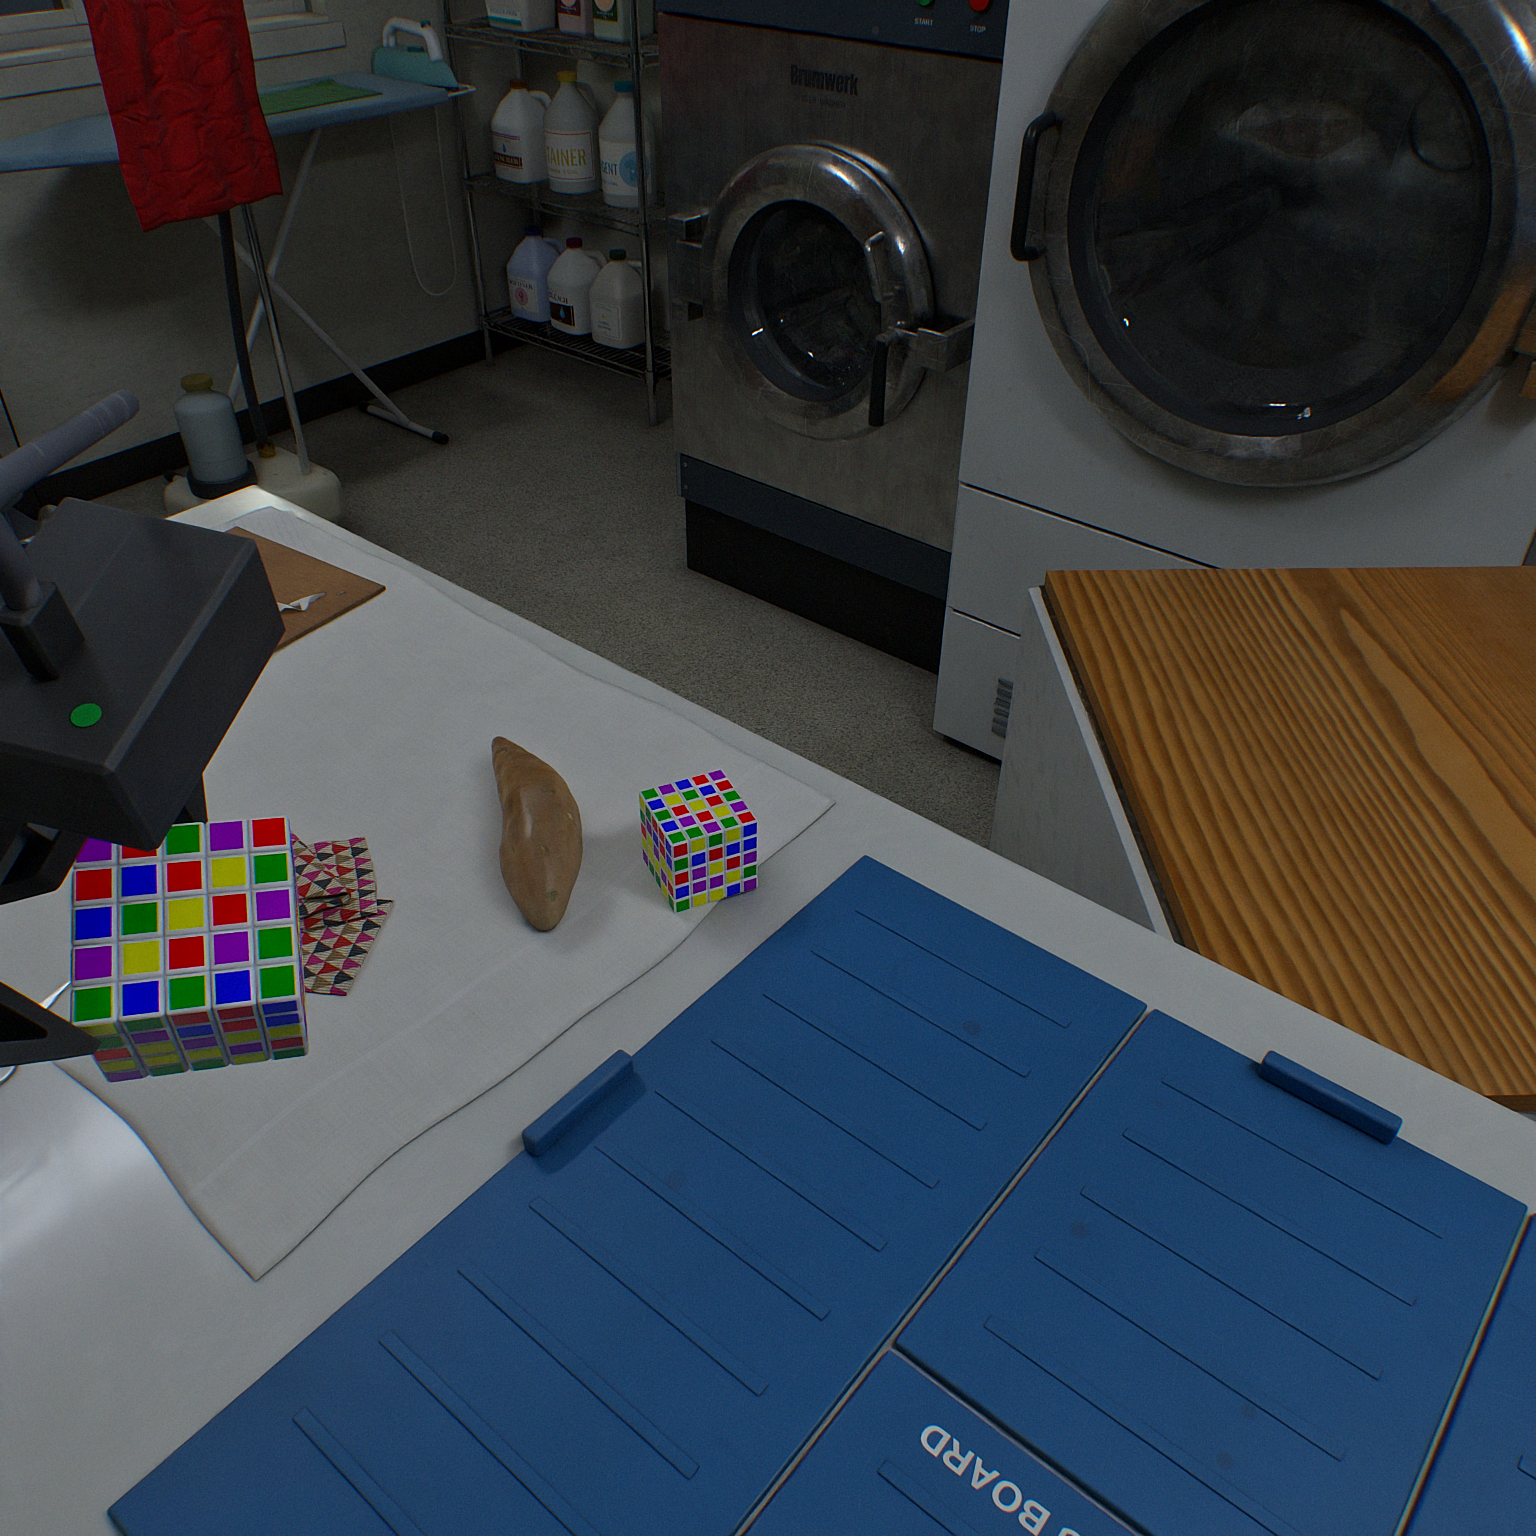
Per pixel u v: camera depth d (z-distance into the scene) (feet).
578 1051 2.618
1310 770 3.996
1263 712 4.239
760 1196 2.334
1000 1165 2.390
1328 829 3.774
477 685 3.646
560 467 11.630
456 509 10.962
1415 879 3.607
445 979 2.766
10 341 10.073
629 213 11.526
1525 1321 2.158
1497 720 4.211
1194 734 4.141
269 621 0.987
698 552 10.016
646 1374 2.075
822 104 7.359
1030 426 6.801
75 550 0.917
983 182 6.957
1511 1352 2.115
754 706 8.708
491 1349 2.106
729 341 8.413
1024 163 5.767
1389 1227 2.295
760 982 2.744
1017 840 5.246
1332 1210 2.321
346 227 11.896
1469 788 3.929
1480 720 4.210
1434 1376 2.083
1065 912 2.947
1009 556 7.294
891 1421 2.019
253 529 4.366
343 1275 2.228
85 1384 2.075
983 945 2.835
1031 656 4.959
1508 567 5.017
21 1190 2.355
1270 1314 2.164
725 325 8.375
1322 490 5.971
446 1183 2.373
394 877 3.018
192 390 9.244
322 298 11.994
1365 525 5.920
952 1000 2.708
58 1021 1.215
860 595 9.125
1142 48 5.414
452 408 12.669
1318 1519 1.911
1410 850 3.703
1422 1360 2.103
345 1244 2.274
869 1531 1.893
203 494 9.608
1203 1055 2.598
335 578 4.085
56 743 0.826
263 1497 1.924
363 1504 1.917
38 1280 2.216
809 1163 2.390
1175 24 5.302
